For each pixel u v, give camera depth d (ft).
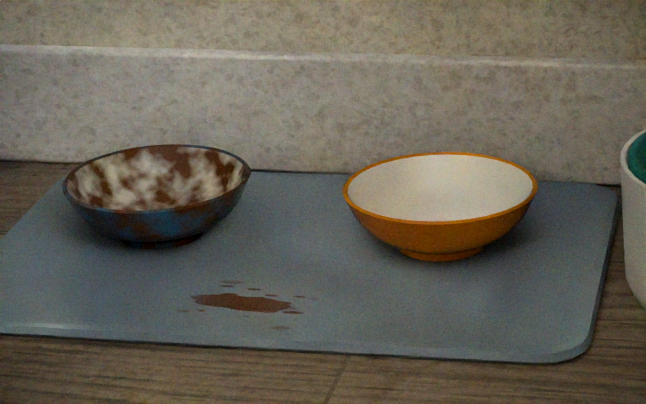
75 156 4.740
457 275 3.968
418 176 4.262
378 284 3.946
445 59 4.407
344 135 4.537
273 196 4.451
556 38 4.363
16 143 4.767
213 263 4.094
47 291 3.999
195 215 4.066
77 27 4.651
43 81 4.678
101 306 3.913
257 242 4.192
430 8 4.408
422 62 4.416
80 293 3.980
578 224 4.195
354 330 3.743
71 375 3.639
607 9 4.306
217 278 4.017
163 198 4.369
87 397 3.549
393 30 4.452
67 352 3.735
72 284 4.027
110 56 4.606
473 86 4.408
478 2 4.374
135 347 3.741
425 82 4.433
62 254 4.185
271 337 3.699
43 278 4.065
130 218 4.040
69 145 4.732
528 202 3.976
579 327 3.670
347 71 4.470
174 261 4.116
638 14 4.293
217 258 4.119
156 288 3.985
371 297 3.886
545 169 4.446
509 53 4.405
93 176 4.330
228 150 4.629
